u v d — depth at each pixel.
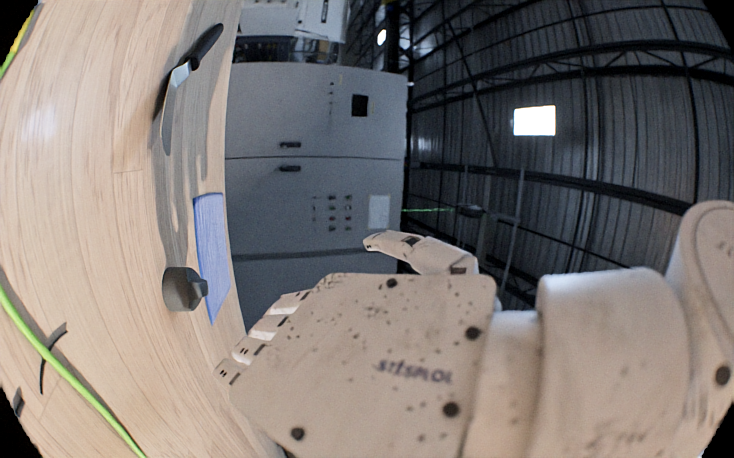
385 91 1.830
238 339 0.386
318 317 0.096
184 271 0.166
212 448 0.144
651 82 1.044
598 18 1.337
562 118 2.398
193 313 0.209
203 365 0.202
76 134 0.051
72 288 0.051
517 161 3.265
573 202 2.423
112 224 0.091
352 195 1.966
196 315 0.216
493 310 0.070
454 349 0.062
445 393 0.051
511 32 2.798
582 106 2.080
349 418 0.053
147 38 0.087
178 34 0.128
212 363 0.231
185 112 0.190
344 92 1.734
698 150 0.583
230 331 0.343
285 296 0.153
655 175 1.305
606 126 1.830
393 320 0.082
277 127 1.647
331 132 1.787
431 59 5.039
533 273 3.079
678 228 1.075
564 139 2.460
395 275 0.104
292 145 1.671
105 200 0.084
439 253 0.118
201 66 0.205
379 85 1.802
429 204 5.764
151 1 0.069
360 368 0.068
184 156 0.204
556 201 2.676
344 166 1.887
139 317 0.109
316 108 1.702
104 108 0.069
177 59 0.143
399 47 5.266
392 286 0.097
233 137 1.556
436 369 0.059
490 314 0.068
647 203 1.187
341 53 10.637
